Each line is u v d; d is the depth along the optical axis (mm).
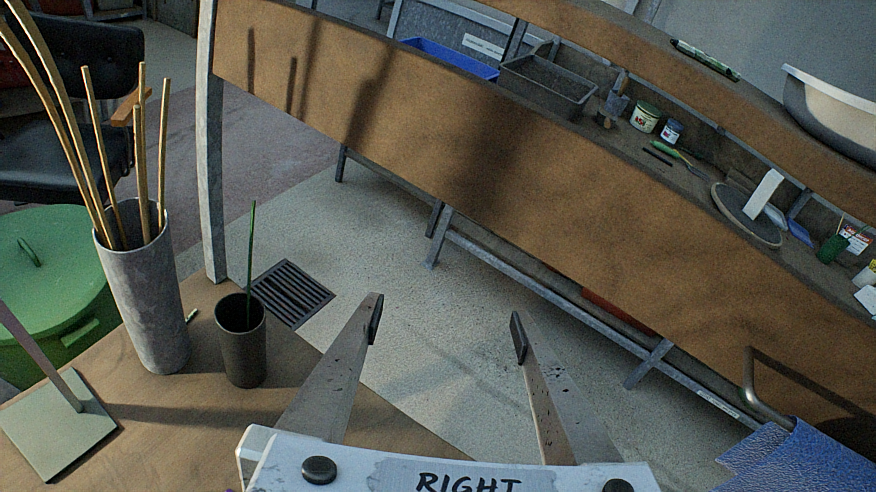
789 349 304
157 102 2575
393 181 2216
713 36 1699
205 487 510
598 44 200
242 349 566
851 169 159
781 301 293
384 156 433
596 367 1939
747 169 1775
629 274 360
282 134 2628
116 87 1405
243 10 430
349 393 135
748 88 218
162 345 563
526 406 1701
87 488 450
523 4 208
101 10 3344
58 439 472
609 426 1715
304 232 2074
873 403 284
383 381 1626
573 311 1850
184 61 3103
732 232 295
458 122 375
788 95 211
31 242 910
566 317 2125
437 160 404
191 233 1869
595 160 330
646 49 188
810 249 1586
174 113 2524
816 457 260
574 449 110
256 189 2202
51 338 830
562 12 200
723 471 1642
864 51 1422
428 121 389
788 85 214
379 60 382
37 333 782
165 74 2883
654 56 188
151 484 483
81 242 973
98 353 587
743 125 179
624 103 1833
